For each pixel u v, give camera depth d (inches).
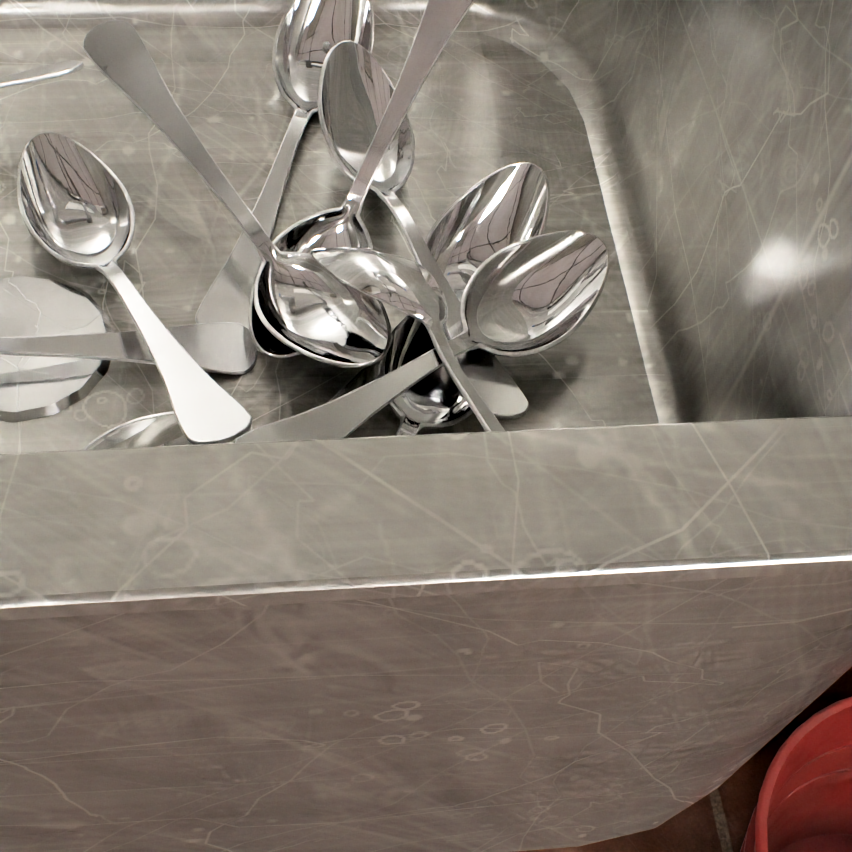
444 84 20.38
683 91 17.71
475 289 17.26
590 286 17.57
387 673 10.53
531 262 17.64
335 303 17.61
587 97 20.36
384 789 12.64
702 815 43.23
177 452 8.59
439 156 19.59
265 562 8.22
